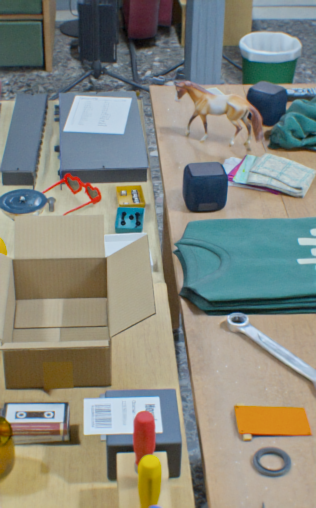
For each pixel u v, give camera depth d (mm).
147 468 1160
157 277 1872
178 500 1367
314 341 1647
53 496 1370
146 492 1179
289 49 4215
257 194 2074
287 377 1566
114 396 1441
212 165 1996
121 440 1363
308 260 1804
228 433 1455
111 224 2036
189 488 1386
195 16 3932
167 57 4773
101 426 1385
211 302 1695
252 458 1412
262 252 1820
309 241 1855
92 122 2360
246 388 1542
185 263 1840
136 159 2201
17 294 1751
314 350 1626
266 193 2078
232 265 1780
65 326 1693
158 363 1622
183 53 4821
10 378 1545
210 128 2346
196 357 1606
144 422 1226
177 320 2900
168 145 2265
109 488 1384
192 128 2345
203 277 1755
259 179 2075
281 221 1908
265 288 1717
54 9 5071
